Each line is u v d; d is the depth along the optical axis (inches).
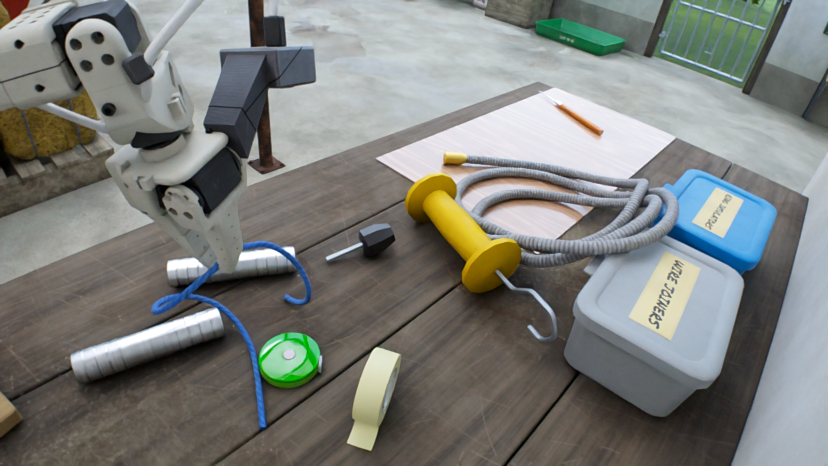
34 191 68.79
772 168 117.22
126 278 17.29
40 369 13.69
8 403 11.98
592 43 177.62
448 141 29.46
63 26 7.34
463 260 20.63
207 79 115.81
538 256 18.94
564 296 19.59
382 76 131.31
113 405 13.23
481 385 15.63
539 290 19.69
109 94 7.85
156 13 158.51
